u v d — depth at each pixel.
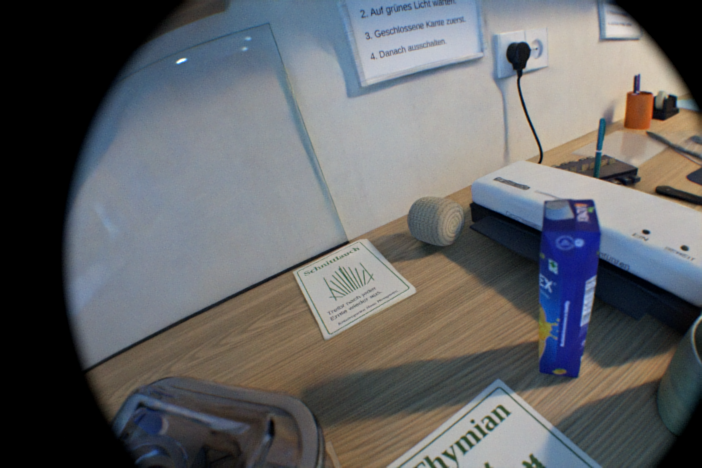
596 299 0.320
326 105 0.434
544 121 0.663
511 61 0.531
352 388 0.300
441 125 0.542
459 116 0.551
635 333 0.273
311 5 0.362
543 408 0.241
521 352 0.291
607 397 0.232
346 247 0.531
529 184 0.406
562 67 0.618
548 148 0.709
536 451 0.214
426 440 0.242
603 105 0.745
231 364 0.361
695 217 0.269
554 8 0.538
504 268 0.398
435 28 0.447
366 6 0.387
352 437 0.258
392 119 0.493
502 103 0.585
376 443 0.249
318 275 0.477
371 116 0.474
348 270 0.470
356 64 0.413
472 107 0.556
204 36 0.321
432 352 0.315
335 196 0.505
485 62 0.525
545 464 0.204
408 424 0.257
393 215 0.578
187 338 0.422
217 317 0.449
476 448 0.227
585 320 0.218
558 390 0.250
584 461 0.198
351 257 0.500
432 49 0.461
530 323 0.316
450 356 0.306
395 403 0.277
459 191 0.624
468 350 0.307
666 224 0.272
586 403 0.234
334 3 0.374
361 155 0.495
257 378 0.335
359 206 0.535
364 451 0.245
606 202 0.329
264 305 0.448
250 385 0.328
